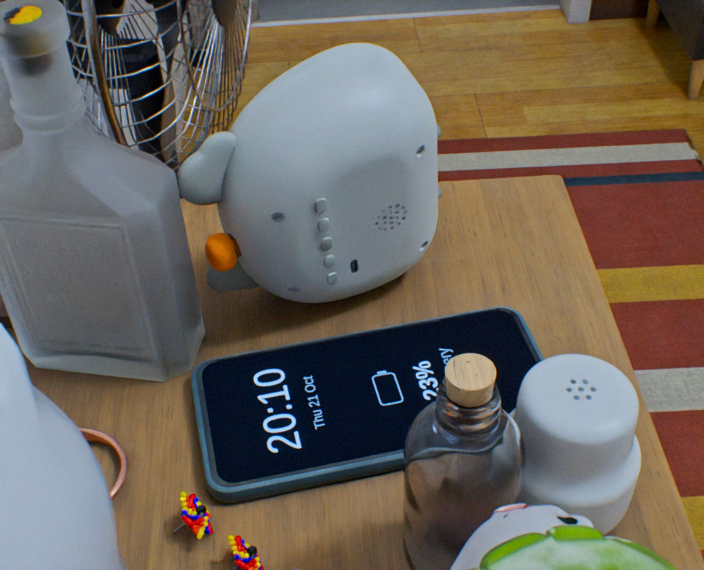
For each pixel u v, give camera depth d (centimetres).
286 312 46.3
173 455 40.4
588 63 225.8
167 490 39.2
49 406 19.3
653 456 39.6
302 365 42.6
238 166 39.0
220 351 44.6
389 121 38.5
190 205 52.4
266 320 45.9
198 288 47.7
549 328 45.0
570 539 18.8
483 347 43.0
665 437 147.1
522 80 221.4
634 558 18.5
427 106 40.0
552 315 45.6
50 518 17.6
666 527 37.2
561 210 51.1
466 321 44.2
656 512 37.7
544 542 18.7
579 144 202.0
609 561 18.3
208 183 39.8
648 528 37.2
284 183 38.4
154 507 38.6
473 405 29.7
